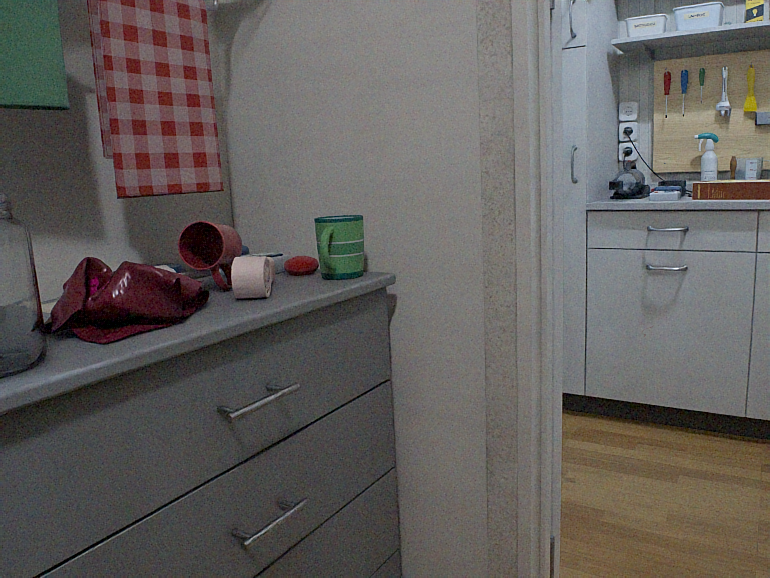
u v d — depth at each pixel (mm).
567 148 2388
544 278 1097
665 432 2373
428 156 1119
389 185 1174
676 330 2293
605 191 2646
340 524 1078
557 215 1187
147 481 728
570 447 2298
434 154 1112
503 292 1077
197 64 1091
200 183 1106
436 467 1235
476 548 1220
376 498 1176
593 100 2401
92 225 1117
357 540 1128
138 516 719
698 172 2664
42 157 1029
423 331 1193
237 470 857
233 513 854
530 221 1039
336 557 1073
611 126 2688
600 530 1754
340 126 1209
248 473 876
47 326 798
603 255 2390
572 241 2445
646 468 2099
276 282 1109
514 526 1150
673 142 2669
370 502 1159
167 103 1046
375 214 1203
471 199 1090
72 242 1085
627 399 2440
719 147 2575
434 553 1278
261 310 875
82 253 1103
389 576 1236
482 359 1136
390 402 1201
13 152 986
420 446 1247
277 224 1343
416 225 1159
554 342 1225
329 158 1237
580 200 2398
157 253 1243
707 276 2202
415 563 1311
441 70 1075
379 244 1211
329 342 1023
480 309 1120
